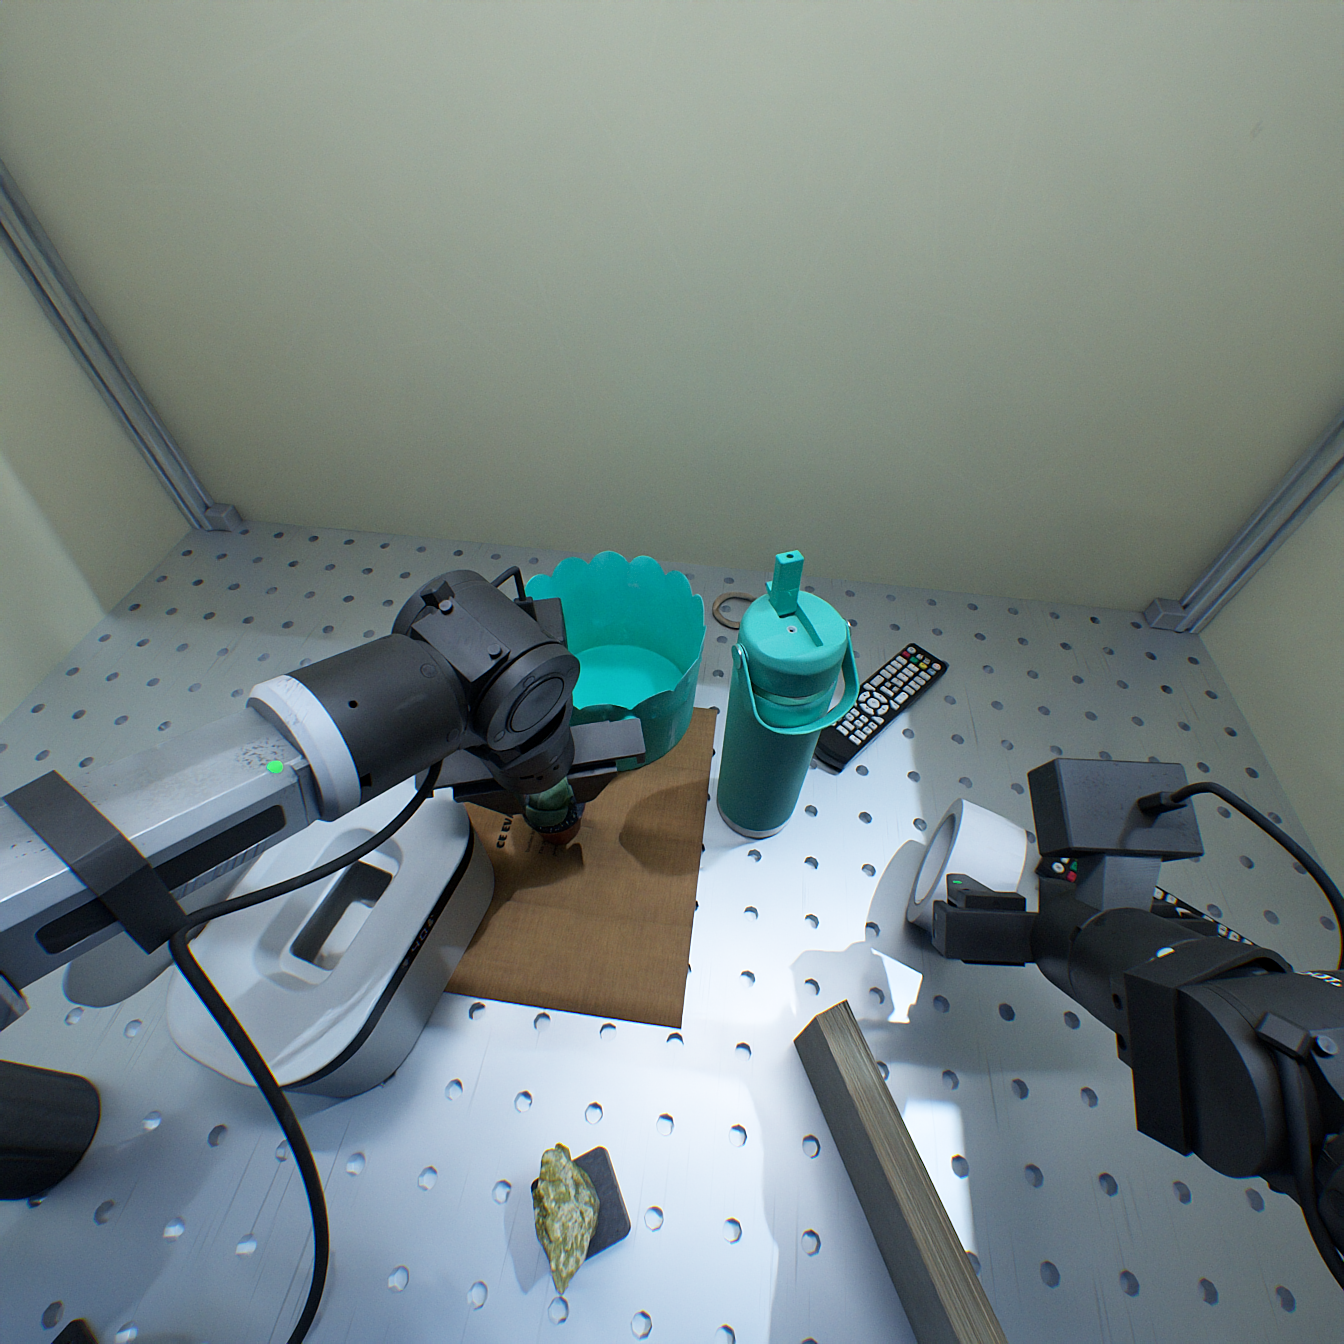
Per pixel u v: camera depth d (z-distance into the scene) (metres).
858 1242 0.381
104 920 0.172
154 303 0.618
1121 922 0.280
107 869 0.166
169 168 0.522
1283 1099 0.177
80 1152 0.390
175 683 0.653
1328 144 0.417
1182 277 0.493
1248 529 0.646
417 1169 0.399
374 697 0.226
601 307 0.573
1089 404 0.582
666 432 0.663
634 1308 0.359
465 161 0.497
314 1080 0.356
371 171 0.509
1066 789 0.302
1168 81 0.406
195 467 0.777
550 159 0.489
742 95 0.445
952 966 0.491
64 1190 0.382
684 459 0.685
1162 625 0.740
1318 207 0.445
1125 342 0.536
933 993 0.478
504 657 0.261
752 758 0.460
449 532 0.810
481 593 0.285
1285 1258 0.375
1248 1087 0.181
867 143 0.457
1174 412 0.576
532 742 0.319
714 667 0.687
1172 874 0.544
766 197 0.492
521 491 0.745
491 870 0.515
